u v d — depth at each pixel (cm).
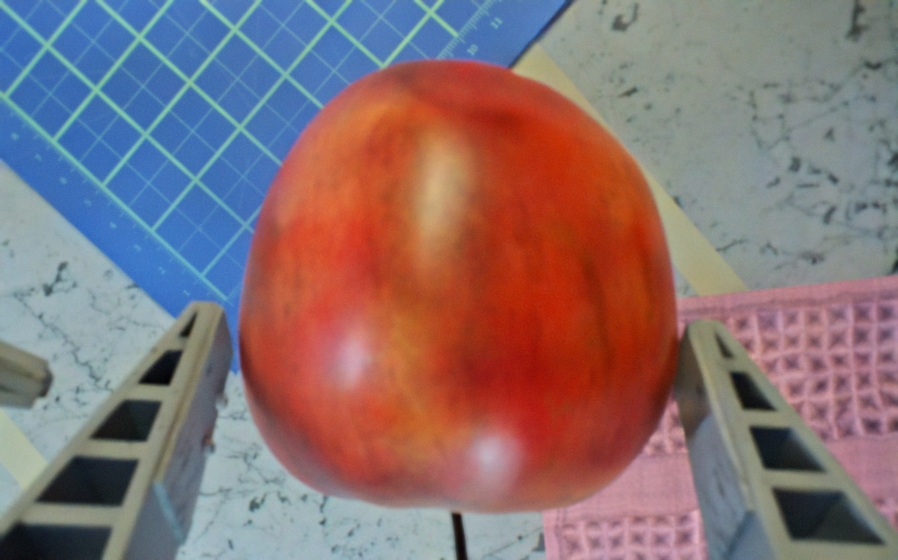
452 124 10.2
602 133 11.3
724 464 10.2
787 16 27.6
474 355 9.5
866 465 27.6
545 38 28.3
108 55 29.4
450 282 9.5
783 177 27.8
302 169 11.2
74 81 29.6
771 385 10.9
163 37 29.2
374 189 10.1
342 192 10.4
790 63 27.7
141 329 30.0
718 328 11.8
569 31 28.3
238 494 29.9
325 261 10.3
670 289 11.4
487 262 9.6
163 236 29.5
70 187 29.7
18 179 30.2
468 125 10.1
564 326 9.8
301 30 28.8
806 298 27.6
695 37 27.9
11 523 9.2
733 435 10.2
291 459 11.7
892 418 27.5
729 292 28.1
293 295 10.6
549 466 10.3
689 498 28.2
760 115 27.8
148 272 29.6
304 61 28.8
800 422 10.4
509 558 29.1
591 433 10.3
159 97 29.3
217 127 29.2
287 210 11.2
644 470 28.3
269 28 28.9
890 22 27.3
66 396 30.3
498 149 10.0
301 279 10.6
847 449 27.6
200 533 30.0
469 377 9.5
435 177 9.9
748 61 27.8
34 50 29.7
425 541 29.3
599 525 28.5
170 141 29.3
